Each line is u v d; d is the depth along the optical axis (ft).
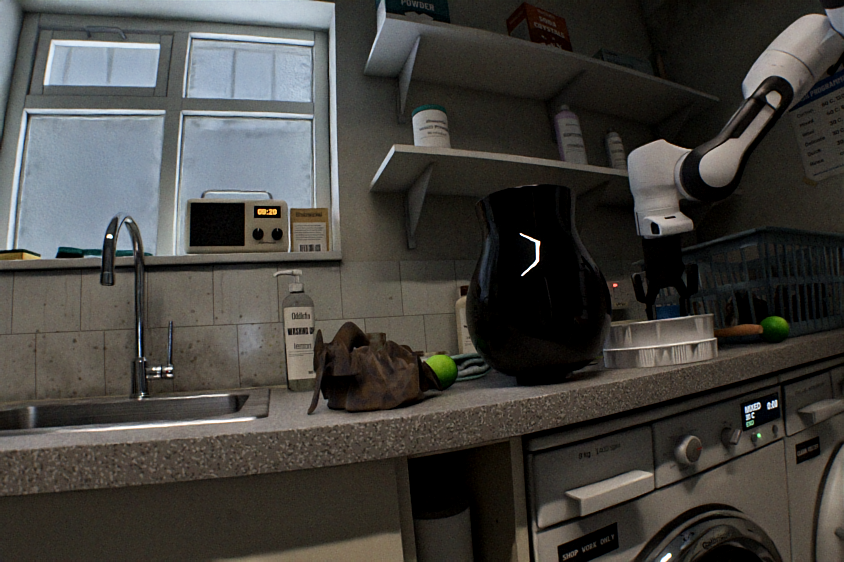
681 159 2.364
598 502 1.640
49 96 3.185
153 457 1.116
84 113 3.336
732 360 1.997
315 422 1.376
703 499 2.016
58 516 1.096
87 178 3.310
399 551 1.437
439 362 2.129
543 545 1.664
